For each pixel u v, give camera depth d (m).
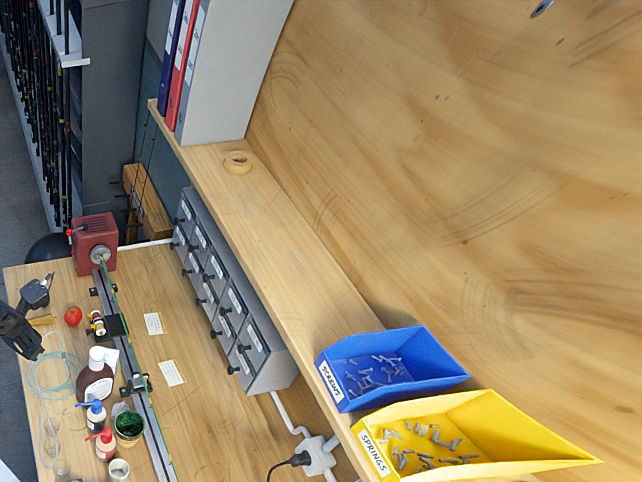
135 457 1.230
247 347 1.039
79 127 2.006
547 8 0.622
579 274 0.585
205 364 1.383
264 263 0.878
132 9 1.605
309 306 0.818
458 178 0.660
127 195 1.939
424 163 0.694
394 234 0.742
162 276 1.584
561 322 0.598
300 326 0.794
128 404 1.318
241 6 0.893
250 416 1.285
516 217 0.616
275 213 0.956
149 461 1.223
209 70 0.959
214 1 0.875
